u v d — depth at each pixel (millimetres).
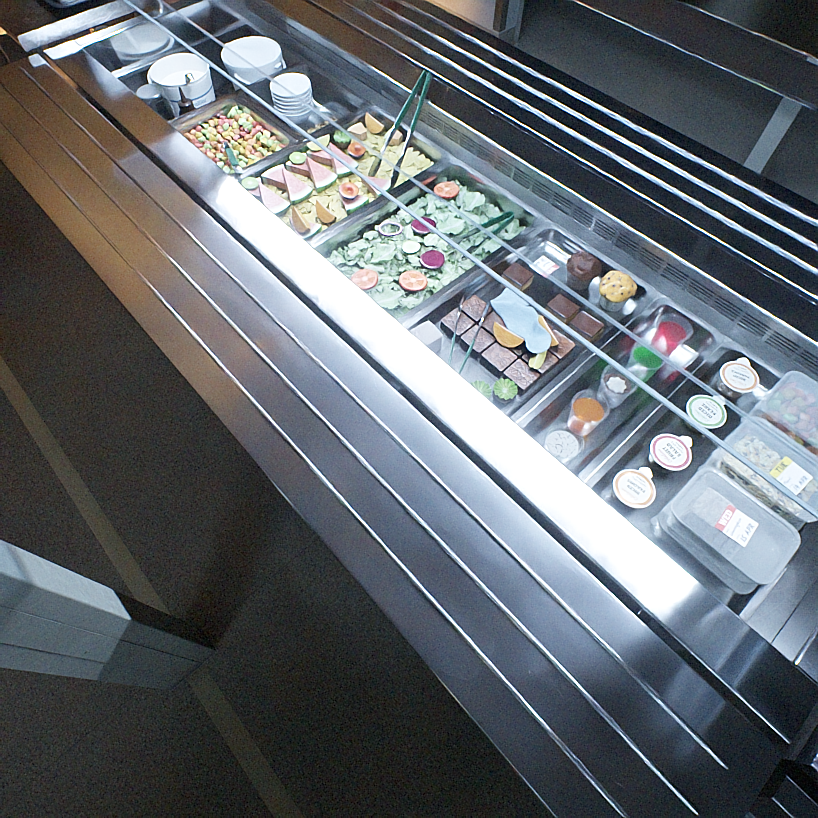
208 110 1569
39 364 2041
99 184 1241
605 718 708
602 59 3096
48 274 2271
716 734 702
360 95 1595
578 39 3206
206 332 1034
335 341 1022
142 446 1868
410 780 1388
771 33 479
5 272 2278
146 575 1649
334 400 957
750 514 977
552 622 771
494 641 759
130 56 1657
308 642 1553
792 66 474
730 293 1087
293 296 1078
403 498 865
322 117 1704
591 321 1185
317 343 1020
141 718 1459
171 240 1158
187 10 1682
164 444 1872
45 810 1359
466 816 1351
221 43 1814
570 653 751
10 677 1509
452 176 1460
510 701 722
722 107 2859
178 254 1137
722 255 1132
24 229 2408
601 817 659
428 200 1409
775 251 1137
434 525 843
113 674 1176
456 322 1151
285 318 1050
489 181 1400
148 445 1870
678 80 2987
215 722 1453
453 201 1410
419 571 808
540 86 1447
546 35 3230
